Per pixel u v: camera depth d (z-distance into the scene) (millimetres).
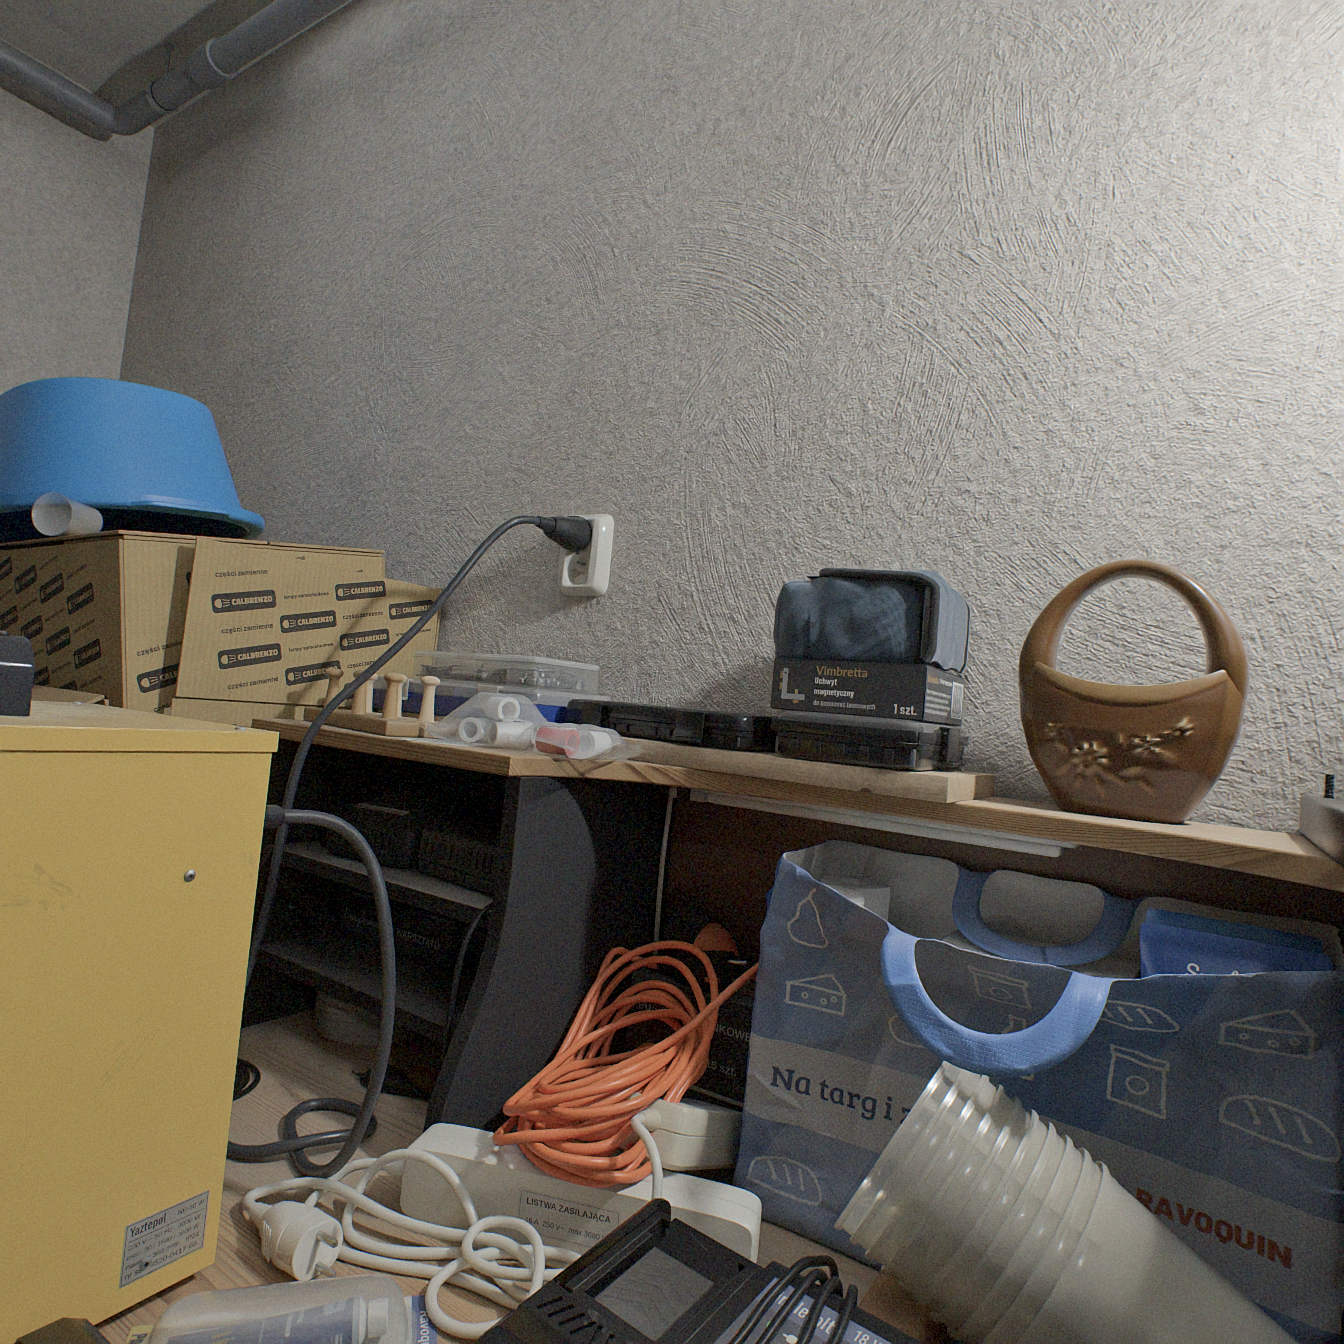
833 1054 644
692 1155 608
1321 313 657
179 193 1781
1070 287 764
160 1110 492
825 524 875
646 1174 584
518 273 1171
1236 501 676
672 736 763
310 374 1432
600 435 1057
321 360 1418
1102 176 758
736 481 940
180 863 497
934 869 749
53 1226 446
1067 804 645
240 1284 525
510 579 1119
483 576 1148
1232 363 687
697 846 894
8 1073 426
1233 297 691
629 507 1020
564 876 765
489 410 1175
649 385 1022
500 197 1208
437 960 885
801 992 657
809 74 941
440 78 1316
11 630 1038
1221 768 600
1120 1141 538
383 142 1384
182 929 499
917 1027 503
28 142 1689
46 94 1610
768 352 934
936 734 673
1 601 1055
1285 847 516
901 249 859
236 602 923
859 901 670
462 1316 516
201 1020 511
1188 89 725
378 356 1330
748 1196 582
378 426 1312
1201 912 633
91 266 1795
